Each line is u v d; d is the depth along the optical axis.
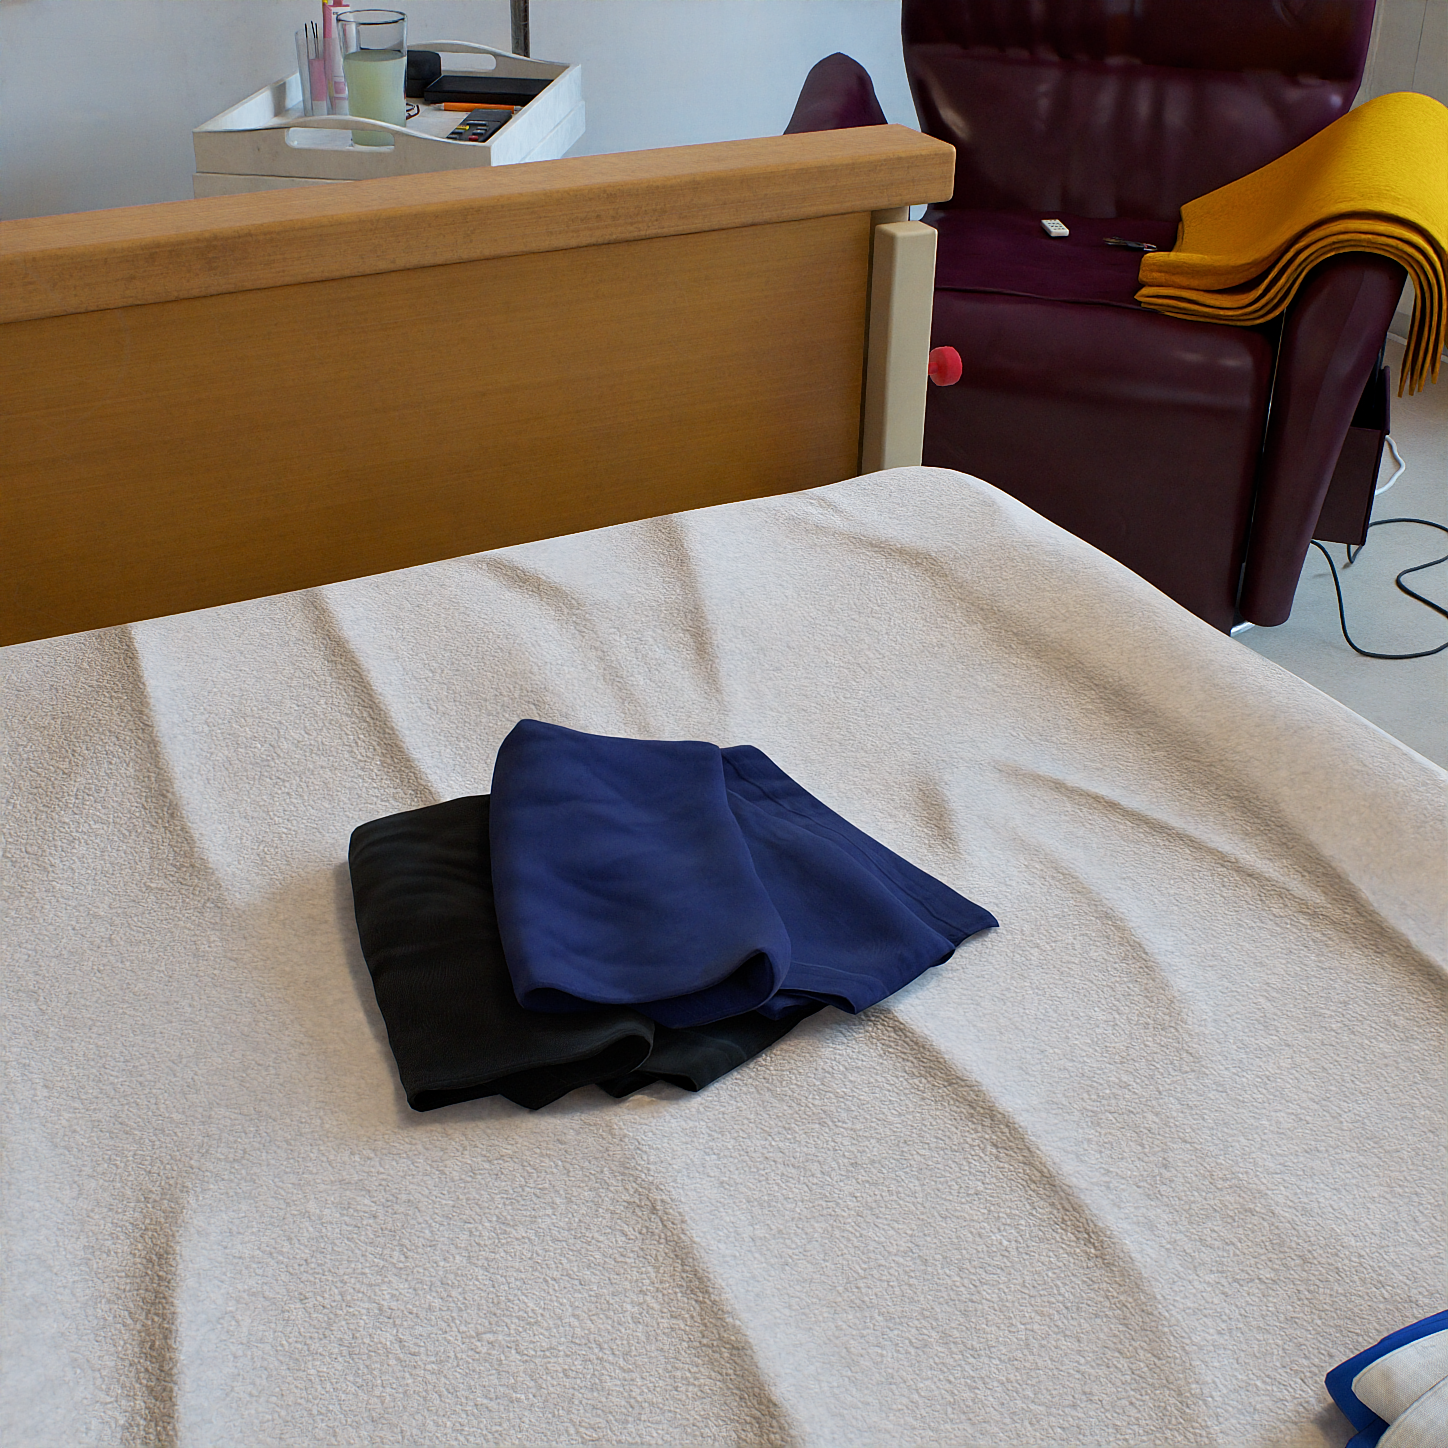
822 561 1.075
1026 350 2.211
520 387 1.160
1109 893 0.839
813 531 1.105
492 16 2.877
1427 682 2.461
